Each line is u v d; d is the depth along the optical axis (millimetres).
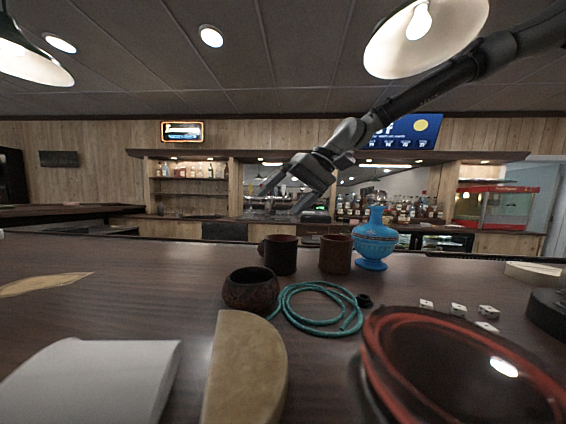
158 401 140
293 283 345
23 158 2998
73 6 1165
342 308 263
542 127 2311
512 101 2087
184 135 2383
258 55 1526
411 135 2302
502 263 501
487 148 2396
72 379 109
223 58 1571
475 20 510
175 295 291
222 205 2789
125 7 1167
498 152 2119
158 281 336
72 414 100
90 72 1804
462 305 287
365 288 333
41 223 1761
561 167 2498
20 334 202
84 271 370
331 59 1546
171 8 1164
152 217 2272
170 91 2084
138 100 2313
